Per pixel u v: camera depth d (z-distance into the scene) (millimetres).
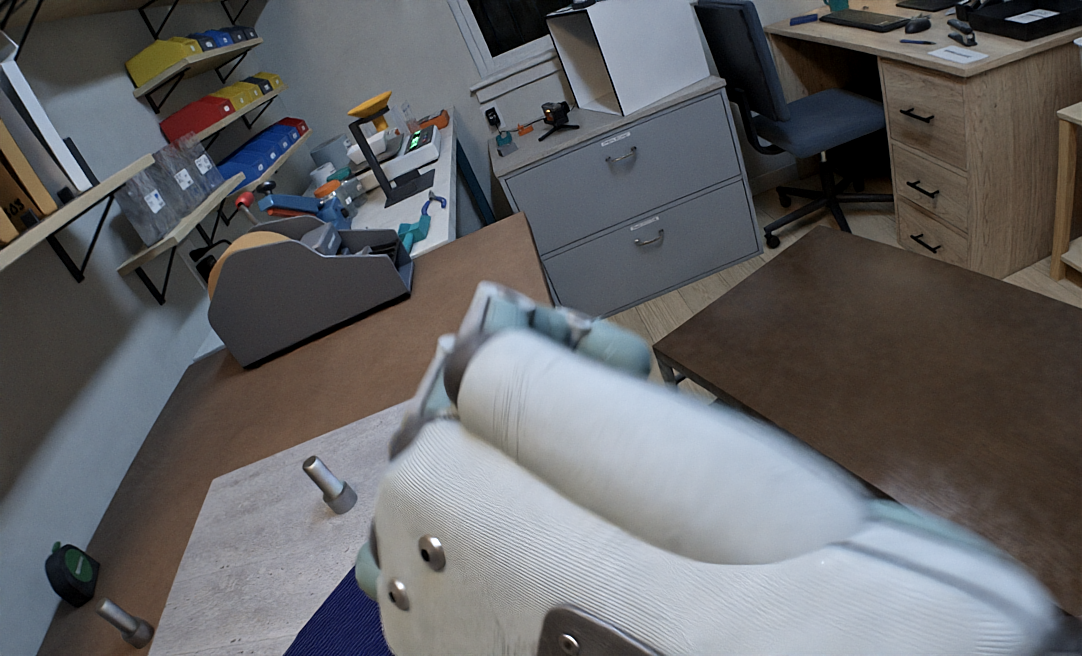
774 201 2586
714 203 2157
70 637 571
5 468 650
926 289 1160
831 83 2414
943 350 1017
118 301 1003
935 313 1097
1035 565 655
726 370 1218
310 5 2043
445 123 1973
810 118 2024
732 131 2017
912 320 1110
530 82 2322
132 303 1041
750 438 76
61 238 898
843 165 2452
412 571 96
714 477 72
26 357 751
